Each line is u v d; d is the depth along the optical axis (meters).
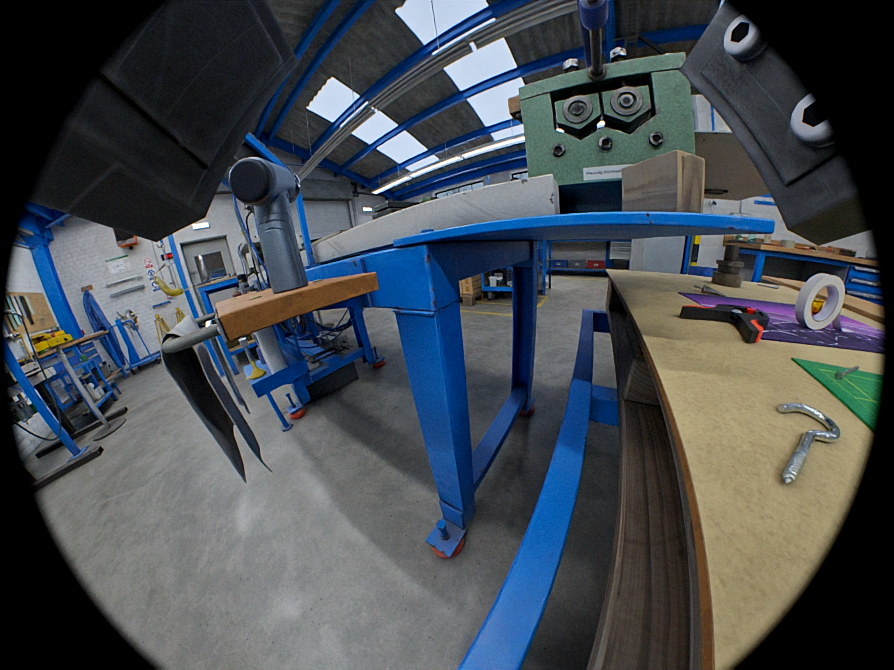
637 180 0.156
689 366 0.138
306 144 3.914
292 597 0.354
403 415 1.101
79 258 1.379
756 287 0.349
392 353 1.837
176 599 0.245
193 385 0.178
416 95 2.838
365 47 1.860
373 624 0.321
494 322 2.257
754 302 0.245
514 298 0.741
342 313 3.602
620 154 0.183
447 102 2.910
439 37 1.739
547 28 1.457
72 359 0.898
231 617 0.263
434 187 6.085
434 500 0.660
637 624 0.068
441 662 0.246
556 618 0.297
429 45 1.854
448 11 1.408
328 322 3.151
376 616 0.339
